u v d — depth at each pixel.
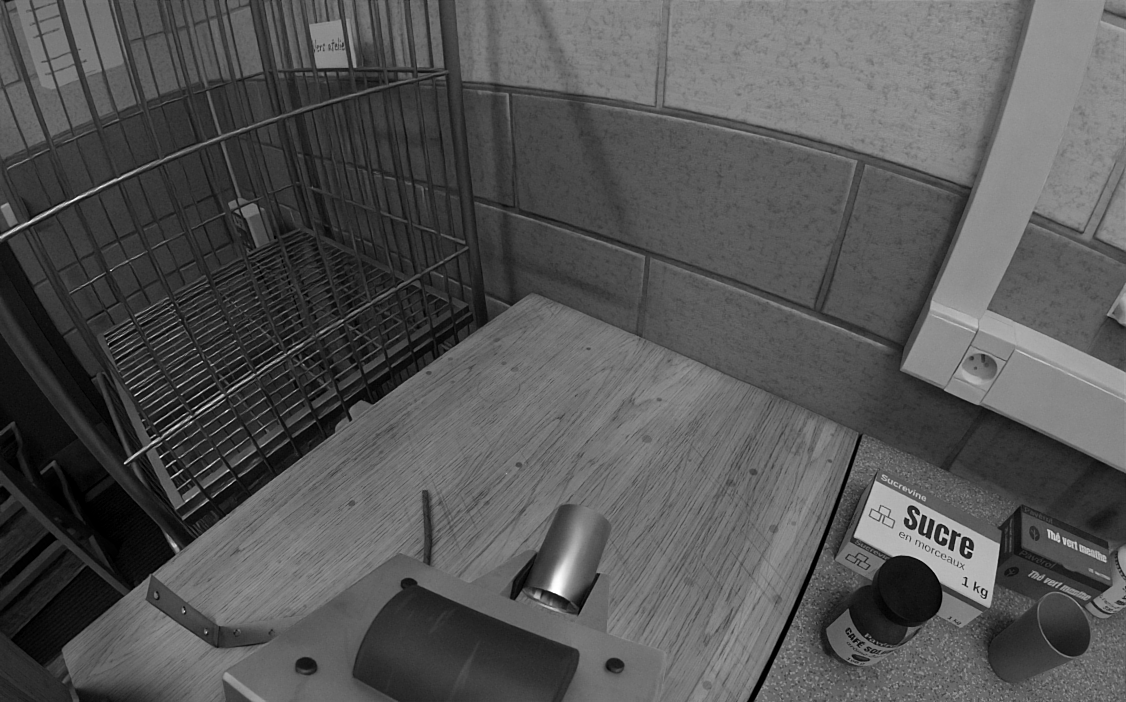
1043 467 0.485
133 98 1.199
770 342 0.668
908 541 0.449
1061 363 0.385
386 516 0.546
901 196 0.462
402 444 0.632
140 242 1.414
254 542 0.505
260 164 1.414
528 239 0.853
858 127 0.453
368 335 1.532
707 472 0.600
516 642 0.123
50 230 1.125
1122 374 0.369
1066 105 0.292
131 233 1.377
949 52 0.358
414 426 0.657
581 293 0.846
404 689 0.110
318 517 0.539
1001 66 0.334
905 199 0.461
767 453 0.620
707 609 0.463
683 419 0.669
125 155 1.256
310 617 0.131
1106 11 0.248
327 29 0.760
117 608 0.412
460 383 0.724
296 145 1.194
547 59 0.633
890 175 0.459
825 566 0.492
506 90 0.707
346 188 1.143
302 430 0.697
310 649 0.118
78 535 1.124
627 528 0.541
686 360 0.764
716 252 0.647
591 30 0.571
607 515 0.555
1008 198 0.366
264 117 1.240
